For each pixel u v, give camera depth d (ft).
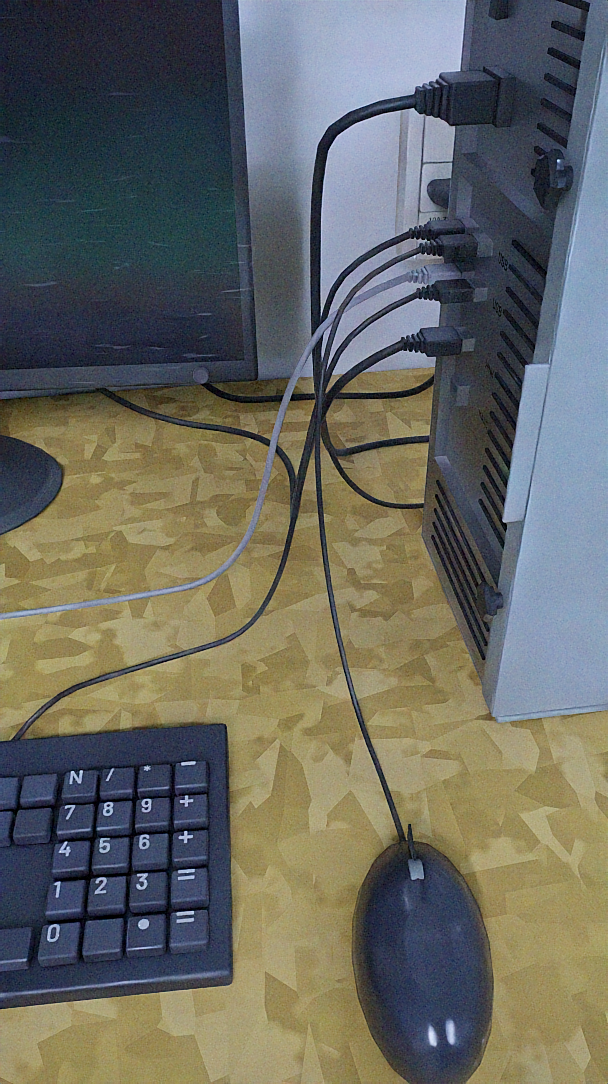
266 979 1.315
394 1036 1.172
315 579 2.038
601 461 1.324
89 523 2.220
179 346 1.993
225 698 1.752
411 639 1.878
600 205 1.087
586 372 1.227
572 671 1.603
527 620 1.507
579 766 1.613
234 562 2.090
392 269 2.695
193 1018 1.273
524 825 1.517
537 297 1.320
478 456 1.698
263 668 1.816
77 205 1.794
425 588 2.009
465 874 1.445
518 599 1.474
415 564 2.077
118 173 1.762
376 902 1.298
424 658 1.833
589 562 1.446
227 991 1.302
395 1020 1.173
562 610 1.504
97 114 1.696
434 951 1.220
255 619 1.866
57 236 1.828
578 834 1.502
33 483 2.288
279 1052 1.236
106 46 1.630
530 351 1.384
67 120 1.699
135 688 1.776
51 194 1.778
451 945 1.227
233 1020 1.270
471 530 1.713
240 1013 1.277
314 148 2.454
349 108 2.406
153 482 2.363
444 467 1.891
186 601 1.982
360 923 1.298
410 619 1.928
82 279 1.885
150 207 1.806
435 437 1.899
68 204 1.791
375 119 2.432
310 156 2.465
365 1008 1.238
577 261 1.127
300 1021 1.268
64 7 1.590
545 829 1.510
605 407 1.267
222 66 1.663
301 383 2.800
